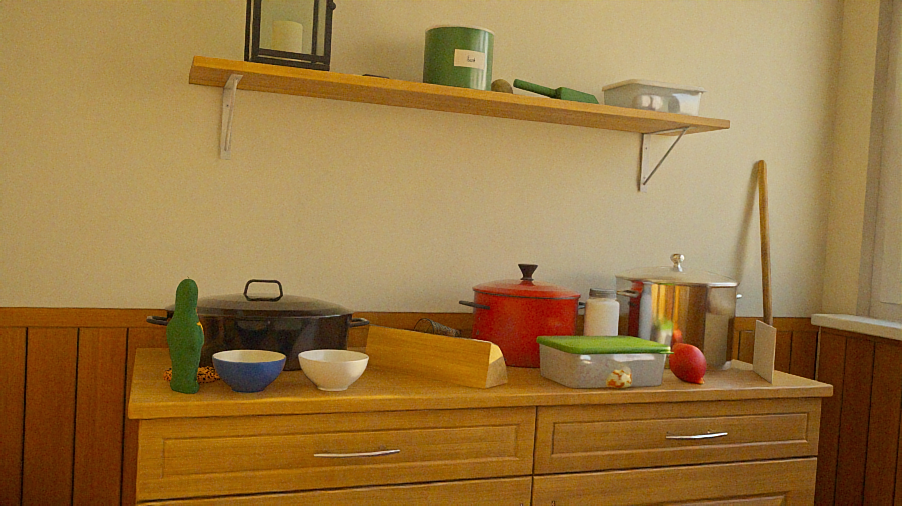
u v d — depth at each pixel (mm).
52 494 1592
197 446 1213
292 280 1736
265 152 1701
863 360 2132
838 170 2234
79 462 1606
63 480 1597
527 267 1722
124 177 1605
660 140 2049
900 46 2092
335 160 1755
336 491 1294
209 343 1425
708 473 1556
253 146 1691
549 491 1433
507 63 1887
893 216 2093
